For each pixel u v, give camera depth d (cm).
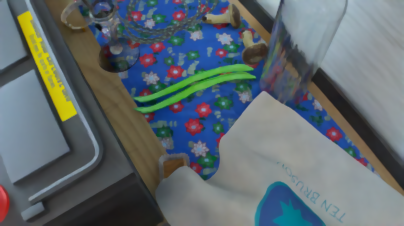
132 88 48.1
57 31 27.1
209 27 52.9
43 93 24.0
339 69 44.4
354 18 37.2
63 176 21.9
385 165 43.2
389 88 37.8
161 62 50.0
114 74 49.2
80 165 22.2
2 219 20.4
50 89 24.6
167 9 54.4
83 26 51.4
